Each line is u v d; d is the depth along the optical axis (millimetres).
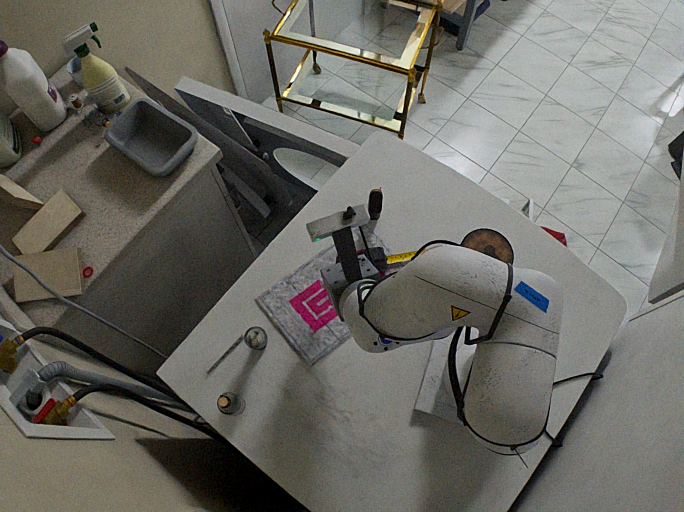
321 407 870
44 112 1099
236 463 1450
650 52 2449
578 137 2224
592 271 960
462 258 433
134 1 1308
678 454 513
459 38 2334
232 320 927
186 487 910
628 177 2149
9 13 1000
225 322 925
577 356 899
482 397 420
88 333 1140
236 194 1425
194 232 1293
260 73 2104
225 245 1502
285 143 1474
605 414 790
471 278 425
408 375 890
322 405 872
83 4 1169
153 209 1076
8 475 460
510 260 945
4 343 811
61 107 1139
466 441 848
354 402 874
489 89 2317
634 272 1982
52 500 492
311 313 927
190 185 1122
